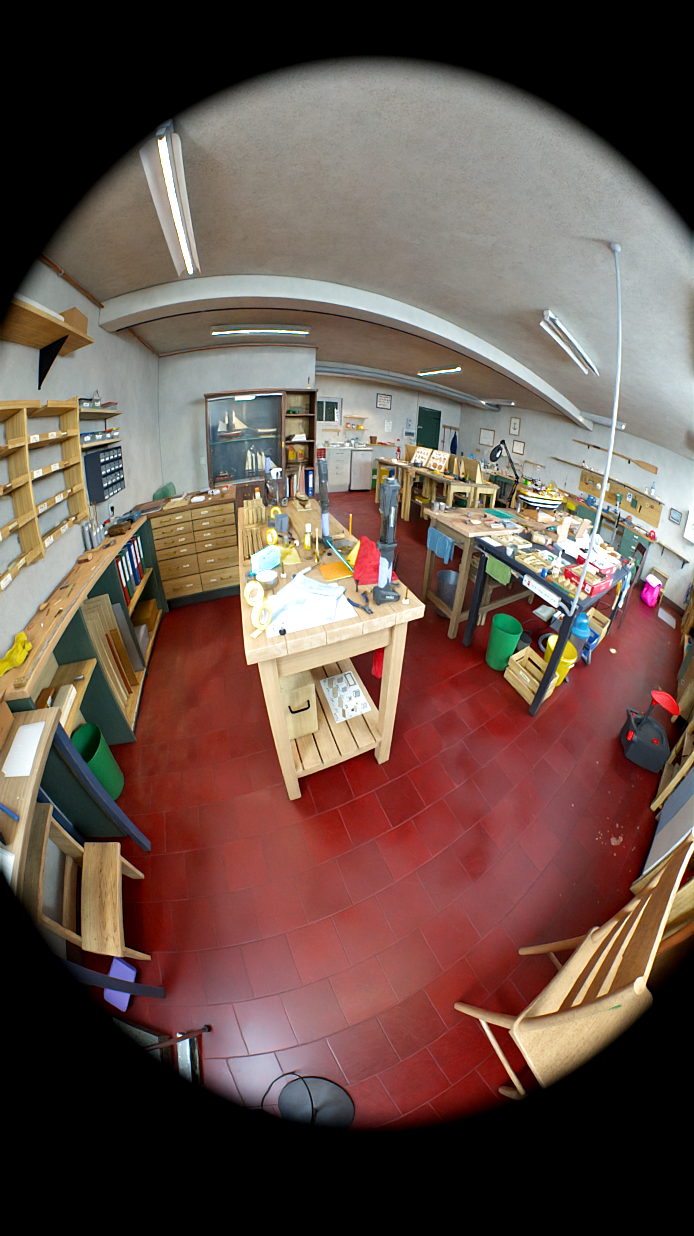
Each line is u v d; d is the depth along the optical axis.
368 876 0.893
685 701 1.210
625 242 0.380
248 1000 0.406
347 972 0.570
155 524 1.855
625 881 0.623
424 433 7.585
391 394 6.645
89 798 0.572
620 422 3.137
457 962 0.588
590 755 1.293
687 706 1.187
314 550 1.280
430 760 1.375
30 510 0.505
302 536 1.348
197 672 1.686
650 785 0.987
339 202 0.755
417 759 1.379
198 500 2.041
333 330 2.788
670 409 1.550
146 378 2.067
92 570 0.976
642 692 1.665
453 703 1.707
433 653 2.101
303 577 1.054
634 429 3.058
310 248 1.150
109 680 1.043
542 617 2.614
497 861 0.914
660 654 2.093
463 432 7.909
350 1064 0.270
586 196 0.306
